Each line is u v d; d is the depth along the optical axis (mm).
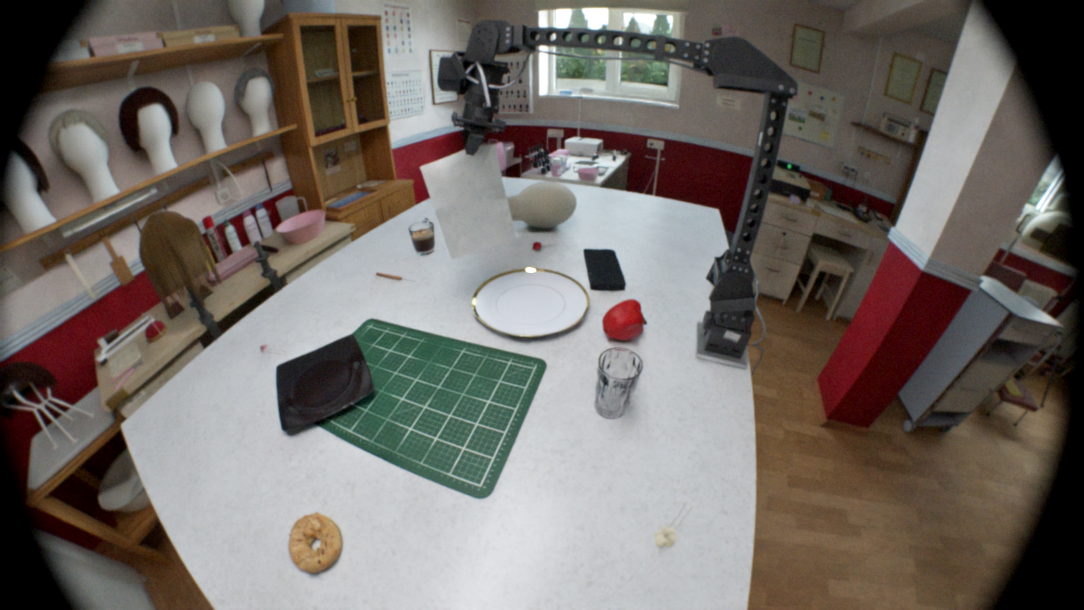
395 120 1982
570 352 678
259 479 418
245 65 958
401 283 895
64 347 556
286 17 855
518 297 820
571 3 1954
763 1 1412
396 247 1080
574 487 452
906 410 1254
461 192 644
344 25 1098
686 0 1636
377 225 1657
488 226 704
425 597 319
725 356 638
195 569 271
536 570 356
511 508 427
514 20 2196
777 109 380
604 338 710
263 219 1285
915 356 901
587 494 442
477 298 800
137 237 777
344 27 1104
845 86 1470
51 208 459
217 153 868
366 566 342
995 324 687
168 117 665
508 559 368
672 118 2246
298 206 1507
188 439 449
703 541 367
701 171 2388
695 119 2174
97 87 475
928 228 720
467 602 319
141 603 492
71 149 411
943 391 934
